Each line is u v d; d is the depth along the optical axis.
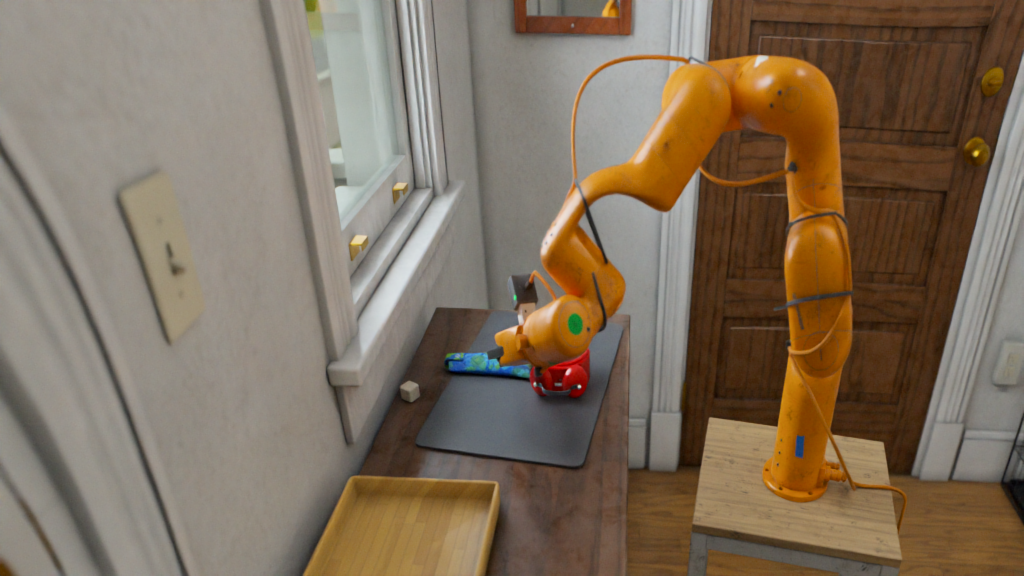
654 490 2.603
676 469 2.699
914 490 2.631
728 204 2.221
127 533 0.635
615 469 1.206
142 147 0.671
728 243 2.282
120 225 0.643
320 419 1.090
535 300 1.197
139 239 0.658
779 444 1.297
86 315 0.590
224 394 0.821
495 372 1.401
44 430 0.554
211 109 0.776
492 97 2.087
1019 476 2.537
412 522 1.086
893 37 1.983
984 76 2.012
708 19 1.968
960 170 2.144
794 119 0.992
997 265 2.266
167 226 0.696
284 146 0.943
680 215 2.227
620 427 1.299
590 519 1.110
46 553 0.572
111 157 0.636
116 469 0.622
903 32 1.976
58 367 0.564
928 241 2.267
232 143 0.818
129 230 0.654
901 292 2.344
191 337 0.752
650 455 2.655
